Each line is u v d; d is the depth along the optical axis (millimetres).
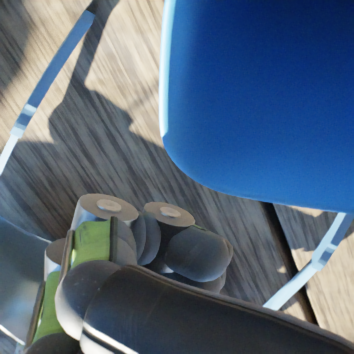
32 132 277
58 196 309
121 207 151
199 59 141
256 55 159
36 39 238
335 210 132
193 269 151
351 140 143
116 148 276
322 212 286
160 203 163
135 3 219
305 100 151
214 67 147
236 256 323
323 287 331
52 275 157
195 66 138
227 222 303
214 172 134
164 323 108
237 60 154
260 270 329
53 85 254
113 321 110
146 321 109
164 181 288
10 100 265
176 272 157
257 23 165
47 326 136
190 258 151
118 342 109
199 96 139
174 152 127
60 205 314
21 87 258
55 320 138
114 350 110
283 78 155
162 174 284
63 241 167
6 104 267
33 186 306
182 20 114
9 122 275
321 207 133
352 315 347
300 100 151
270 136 143
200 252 150
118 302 111
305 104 150
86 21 221
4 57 247
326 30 168
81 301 115
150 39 230
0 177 305
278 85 154
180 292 114
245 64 155
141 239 149
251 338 105
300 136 144
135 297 112
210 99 143
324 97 152
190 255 151
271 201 134
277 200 133
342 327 359
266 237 307
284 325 107
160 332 108
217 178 134
